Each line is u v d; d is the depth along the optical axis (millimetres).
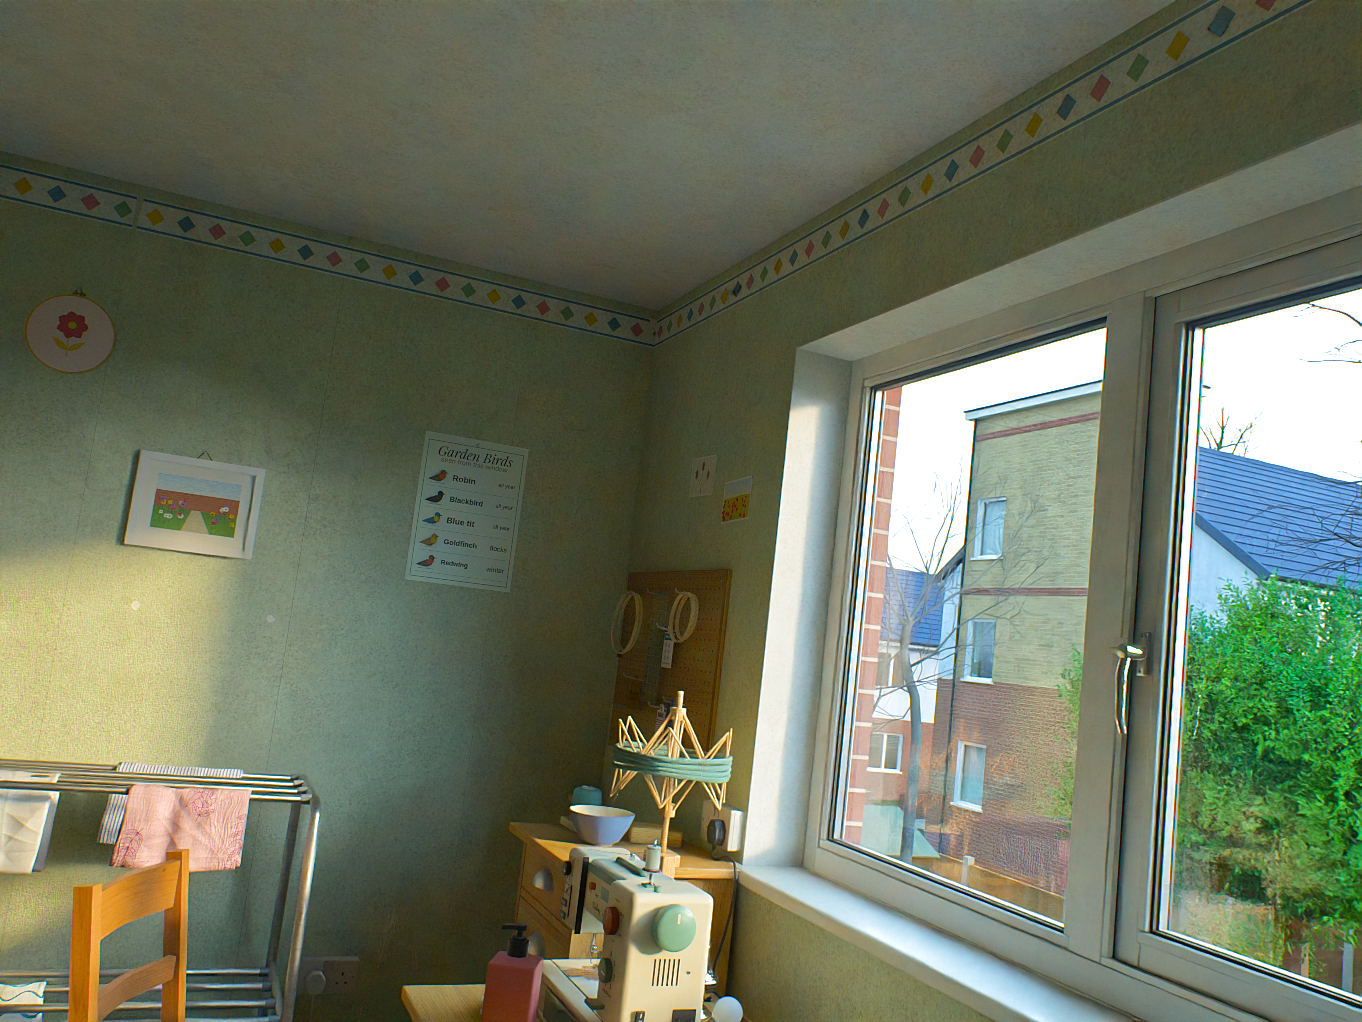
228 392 2911
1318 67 1381
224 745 2852
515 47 1967
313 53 2072
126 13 2005
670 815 2313
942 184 2103
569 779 3216
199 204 2913
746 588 2591
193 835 2355
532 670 3192
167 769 2633
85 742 2726
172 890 2209
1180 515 1697
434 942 3032
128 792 2334
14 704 2671
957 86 1926
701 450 2956
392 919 2991
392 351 3090
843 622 2475
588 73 2028
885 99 1999
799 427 2536
